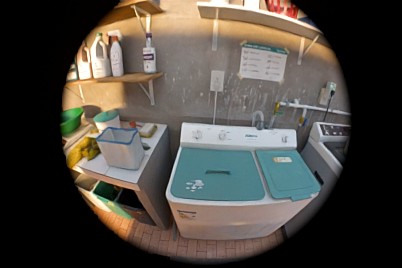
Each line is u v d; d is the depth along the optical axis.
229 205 0.469
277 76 0.739
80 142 0.637
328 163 0.585
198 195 0.497
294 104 0.789
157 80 0.789
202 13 0.534
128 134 0.566
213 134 0.770
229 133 0.772
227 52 0.696
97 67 0.587
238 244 0.818
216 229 0.646
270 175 0.575
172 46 0.688
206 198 0.486
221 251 0.768
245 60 0.709
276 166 0.629
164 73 0.767
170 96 0.839
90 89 0.818
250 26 0.614
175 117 0.911
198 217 0.548
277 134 0.771
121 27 0.618
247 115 0.882
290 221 0.796
